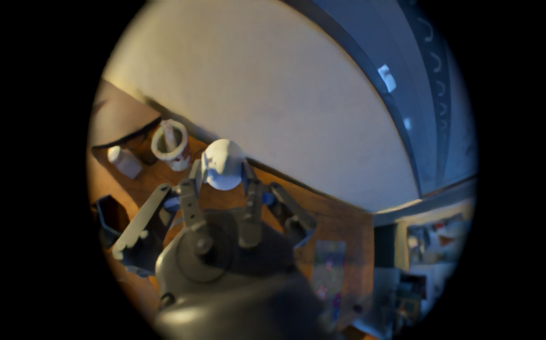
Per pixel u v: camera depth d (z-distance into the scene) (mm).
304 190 456
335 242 437
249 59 155
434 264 1396
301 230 81
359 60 100
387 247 1004
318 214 452
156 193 52
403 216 900
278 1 83
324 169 376
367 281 425
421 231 1331
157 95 213
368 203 572
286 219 94
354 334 395
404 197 440
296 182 493
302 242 79
